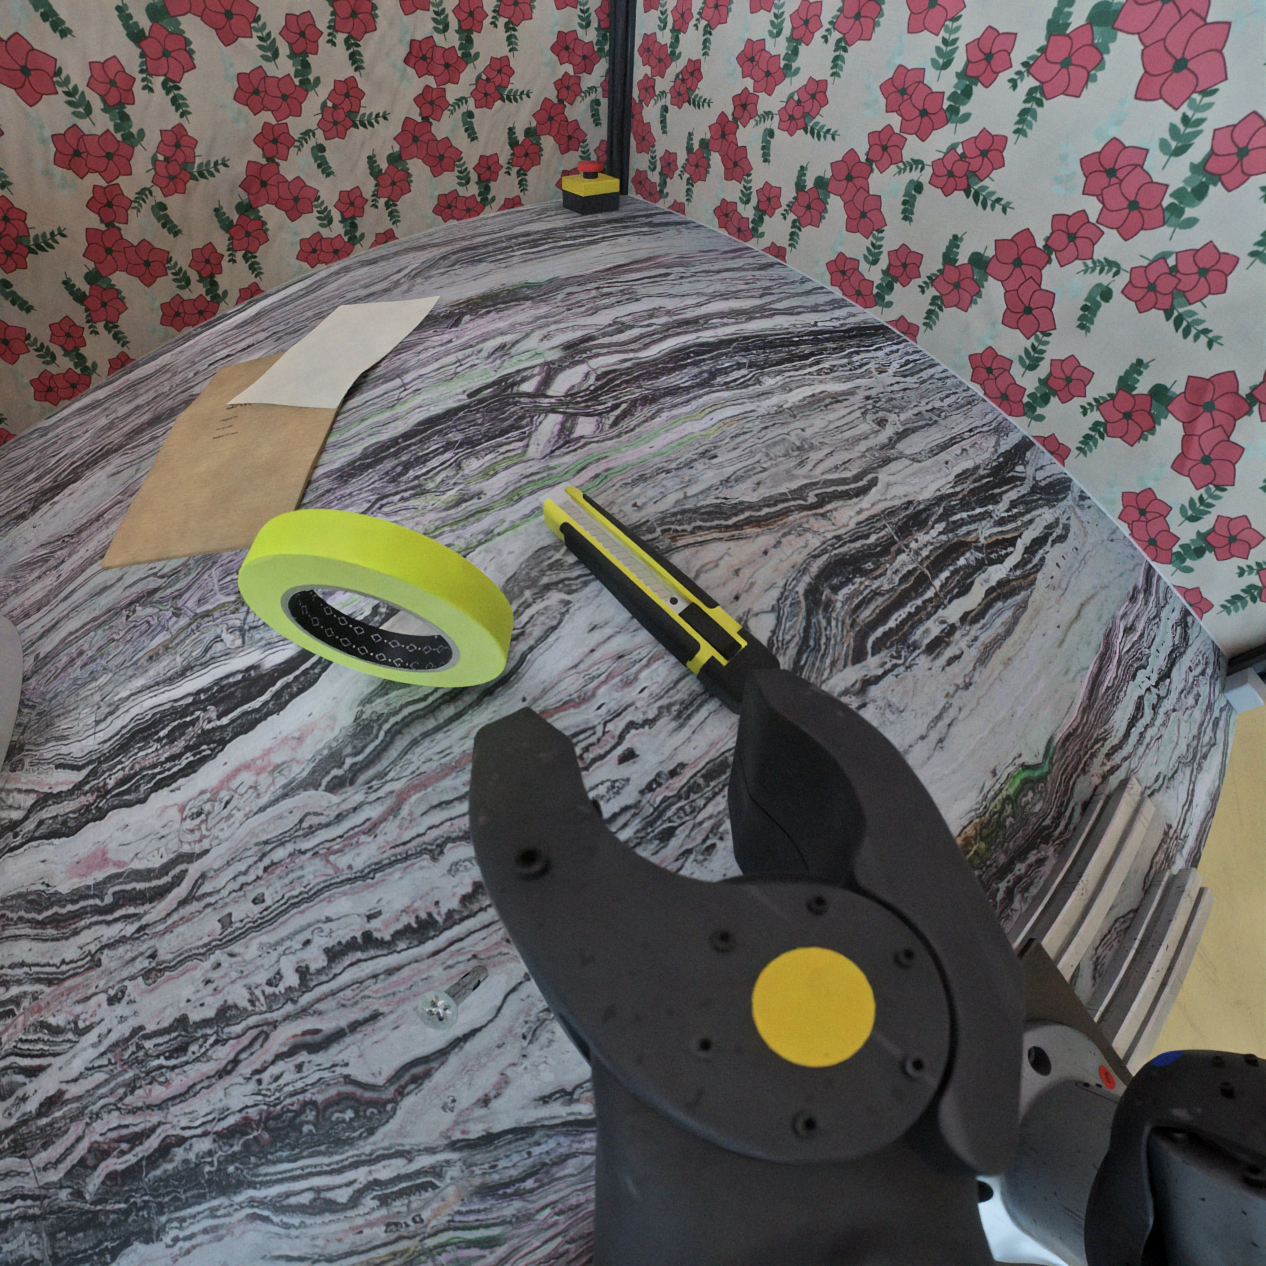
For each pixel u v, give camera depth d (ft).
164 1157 0.360
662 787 0.740
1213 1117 0.167
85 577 0.860
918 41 0.757
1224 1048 2.014
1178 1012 2.244
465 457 1.050
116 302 1.169
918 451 1.159
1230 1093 0.170
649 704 0.803
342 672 0.797
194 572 0.881
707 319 1.402
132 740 0.688
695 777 0.750
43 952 0.466
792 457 1.097
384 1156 0.429
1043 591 0.967
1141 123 0.528
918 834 0.246
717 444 1.100
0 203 0.686
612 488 1.017
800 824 0.369
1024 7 0.536
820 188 1.352
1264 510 0.702
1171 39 0.391
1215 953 2.439
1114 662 0.882
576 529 0.876
